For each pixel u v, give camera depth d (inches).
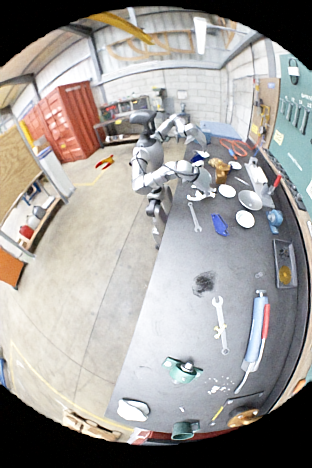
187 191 27.50
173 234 22.09
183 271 18.35
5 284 53.82
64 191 90.23
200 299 15.68
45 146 111.02
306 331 5.39
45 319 42.30
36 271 59.29
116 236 66.33
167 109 109.64
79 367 28.85
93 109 115.99
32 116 79.67
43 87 71.78
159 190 35.99
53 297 49.78
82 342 37.10
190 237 21.32
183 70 65.31
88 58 52.54
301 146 11.77
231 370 8.29
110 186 92.10
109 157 118.58
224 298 15.06
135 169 21.23
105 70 73.85
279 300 12.28
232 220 21.90
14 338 29.49
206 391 6.83
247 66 15.94
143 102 103.18
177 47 42.28
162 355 11.80
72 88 71.66
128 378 9.66
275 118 17.82
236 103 46.52
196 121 113.28
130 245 62.33
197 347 11.82
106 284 52.62
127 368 10.76
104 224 72.06
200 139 24.39
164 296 16.69
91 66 65.38
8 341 25.57
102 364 31.22
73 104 86.06
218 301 15.01
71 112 88.80
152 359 11.55
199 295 16.02
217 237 20.54
